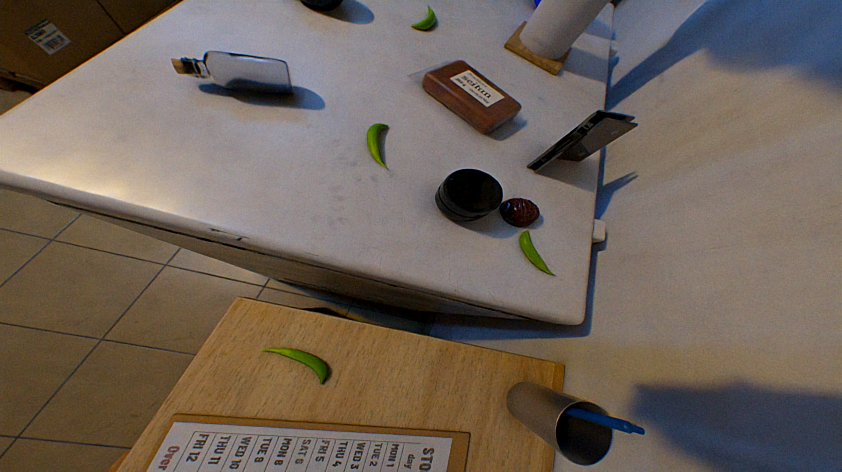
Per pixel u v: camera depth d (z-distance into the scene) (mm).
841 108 240
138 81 256
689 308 278
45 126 222
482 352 355
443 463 295
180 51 279
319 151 287
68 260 836
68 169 216
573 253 342
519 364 364
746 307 238
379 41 370
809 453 178
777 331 215
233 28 308
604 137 346
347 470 269
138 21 1006
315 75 319
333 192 275
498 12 484
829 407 179
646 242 356
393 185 299
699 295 275
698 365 250
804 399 189
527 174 366
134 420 761
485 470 309
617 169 471
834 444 171
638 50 579
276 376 282
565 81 471
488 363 352
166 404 251
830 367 185
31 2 749
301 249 249
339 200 274
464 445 308
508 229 325
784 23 320
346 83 328
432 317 1038
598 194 487
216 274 938
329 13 360
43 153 215
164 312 861
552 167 385
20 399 713
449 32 422
